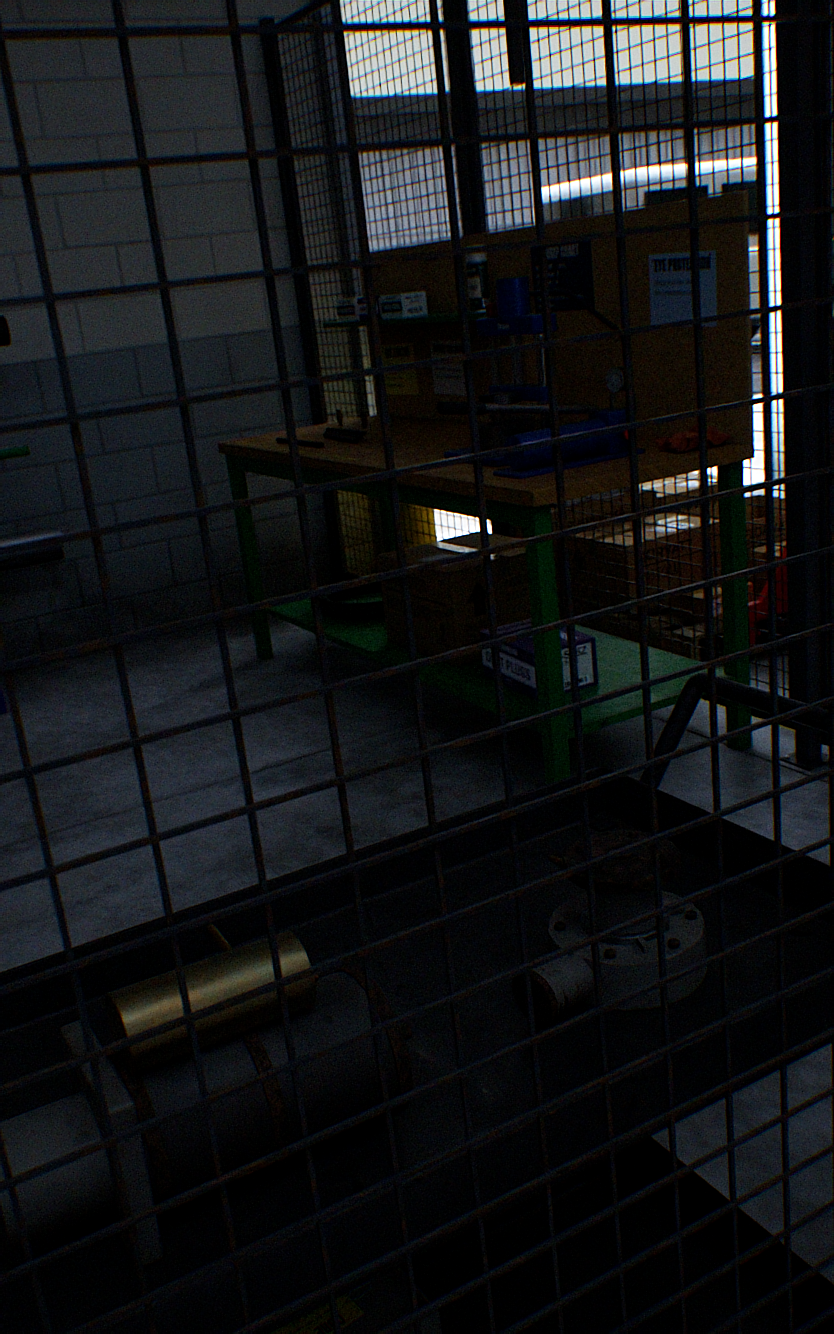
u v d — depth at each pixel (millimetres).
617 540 4448
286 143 5113
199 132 5020
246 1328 677
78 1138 899
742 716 3434
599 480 2991
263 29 529
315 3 4625
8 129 4679
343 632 4275
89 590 5208
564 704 3120
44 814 3604
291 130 5201
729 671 3411
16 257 4788
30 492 5006
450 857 1448
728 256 3104
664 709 3838
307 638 5084
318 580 5714
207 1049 948
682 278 3263
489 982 705
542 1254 1565
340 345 5515
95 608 5237
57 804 3666
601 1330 1444
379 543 5780
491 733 668
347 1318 1183
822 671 3271
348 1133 1024
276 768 3740
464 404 3017
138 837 3370
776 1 2821
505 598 3786
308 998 967
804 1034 1049
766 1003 826
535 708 3331
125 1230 904
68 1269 914
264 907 628
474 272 3909
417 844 660
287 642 5061
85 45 4745
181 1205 965
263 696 4421
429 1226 890
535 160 610
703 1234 1566
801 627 3217
